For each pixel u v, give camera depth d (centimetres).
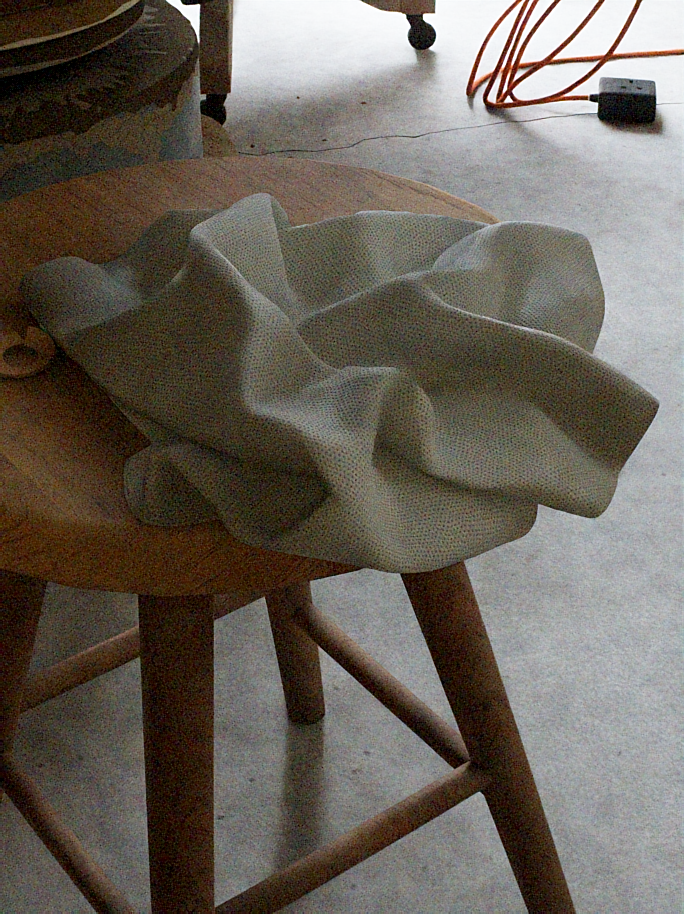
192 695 68.2
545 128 200.9
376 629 121.0
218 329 59.5
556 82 214.5
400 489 58.0
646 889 98.8
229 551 56.8
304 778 108.1
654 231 176.1
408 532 56.6
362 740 111.0
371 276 68.4
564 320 67.2
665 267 168.9
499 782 83.3
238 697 115.0
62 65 129.9
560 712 112.9
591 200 182.9
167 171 81.9
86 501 57.9
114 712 113.8
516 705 113.6
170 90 127.9
